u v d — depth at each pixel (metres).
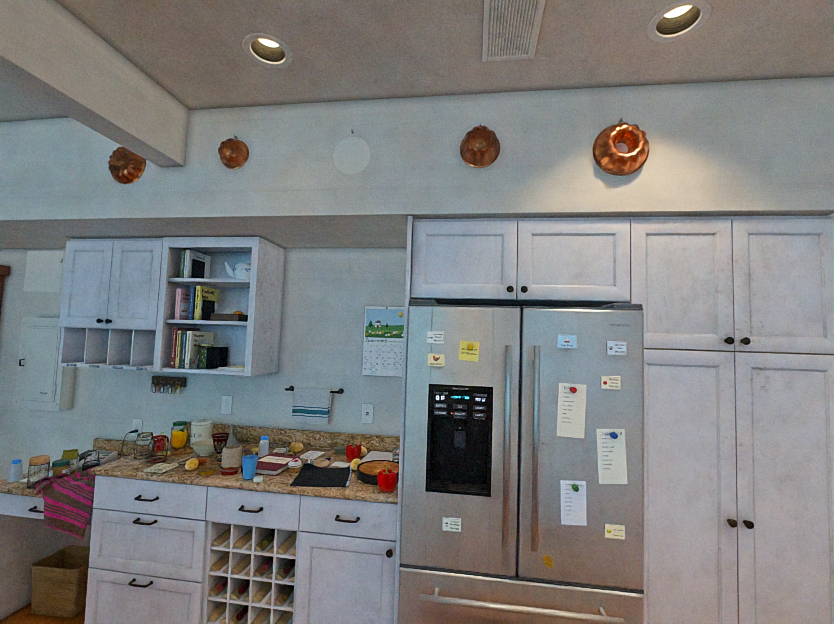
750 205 1.570
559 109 1.702
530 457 1.465
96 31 1.454
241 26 1.413
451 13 1.329
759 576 1.504
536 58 1.527
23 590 2.184
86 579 2.185
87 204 2.001
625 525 1.404
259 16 1.366
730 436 1.546
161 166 1.941
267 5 1.319
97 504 1.905
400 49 1.504
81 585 2.156
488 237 1.740
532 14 1.312
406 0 1.283
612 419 1.435
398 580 1.657
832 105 1.553
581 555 1.417
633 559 1.392
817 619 1.467
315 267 2.506
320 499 1.755
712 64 1.523
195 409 2.552
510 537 1.455
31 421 2.716
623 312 1.456
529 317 1.501
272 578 1.785
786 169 1.560
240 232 2.175
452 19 1.354
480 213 1.721
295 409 2.380
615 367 1.446
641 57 1.501
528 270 1.699
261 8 1.332
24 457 2.704
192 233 2.229
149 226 2.107
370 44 1.483
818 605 1.469
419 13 1.334
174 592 1.826
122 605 1.858
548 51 1.488
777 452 1.525
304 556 1.747
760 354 1.552
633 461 1.415
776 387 1.541
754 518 1.518
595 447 1.436
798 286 1.555
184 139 1.928
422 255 1.768
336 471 1.981
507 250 1.718
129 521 1.875
